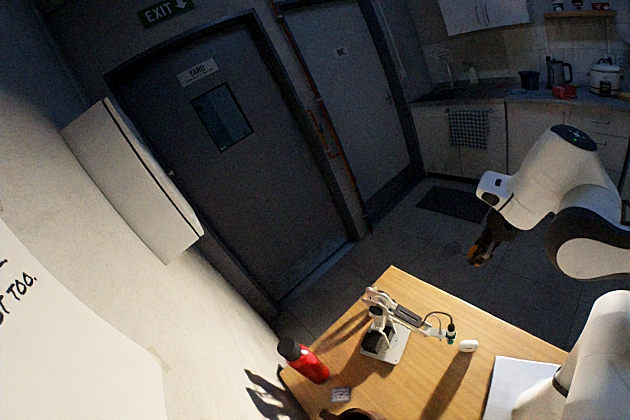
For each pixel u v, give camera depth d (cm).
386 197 245.4
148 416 17.2
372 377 61.7
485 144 164.8
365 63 182.1
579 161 18.6
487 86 168.9
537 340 45.5
